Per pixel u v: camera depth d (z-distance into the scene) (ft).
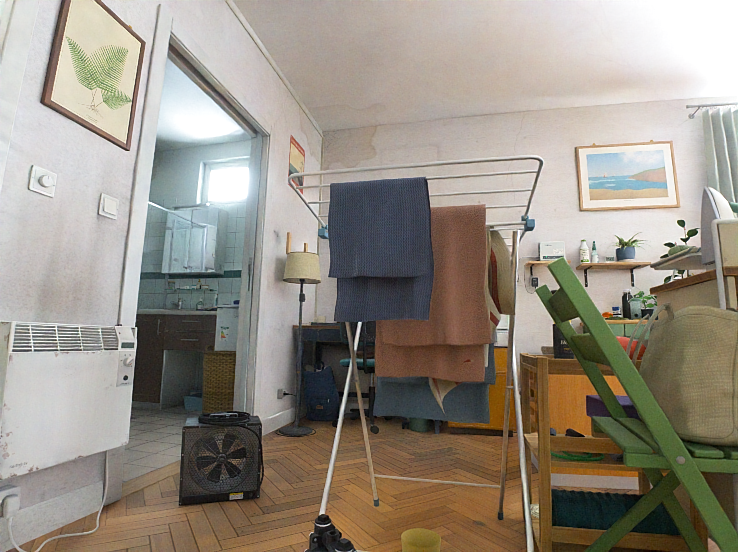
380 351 3.057
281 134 9.763
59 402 3.872
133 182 5.266
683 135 10.149
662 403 2.520
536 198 10.813
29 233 3.932
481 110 11.280
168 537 4.038
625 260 9.601
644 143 10.294
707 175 9.522
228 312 10.139
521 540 4.155
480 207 2.943
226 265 12.731
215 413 5.361
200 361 12.441
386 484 5.806
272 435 8.571
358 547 3.989
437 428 9.017
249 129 8.791
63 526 4.117
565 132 10.889
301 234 10.923
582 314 2.358
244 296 8.598
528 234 10.723
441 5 7.669
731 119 9.389
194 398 10.982
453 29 8.285
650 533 3.397
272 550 3.881
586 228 10.395
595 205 10.381
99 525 4.201
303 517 4.649
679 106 10.274
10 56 3.668
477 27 8.204
